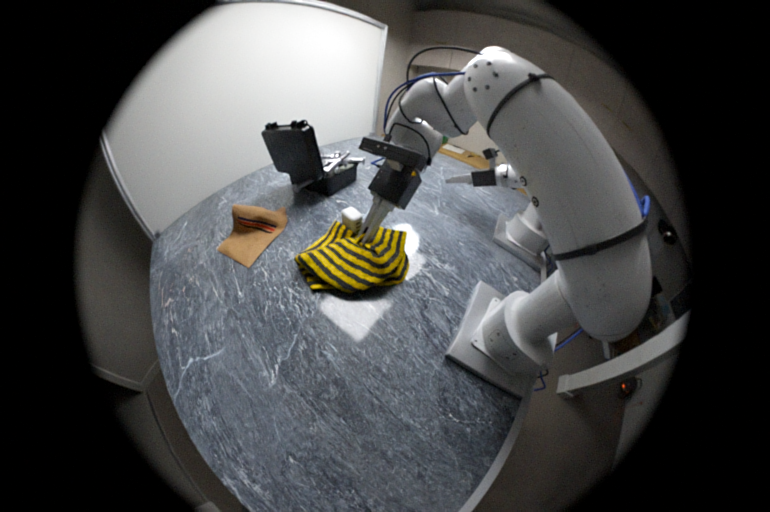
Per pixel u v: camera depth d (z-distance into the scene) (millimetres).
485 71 69
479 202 648
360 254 338
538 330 186
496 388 239
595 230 55
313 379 236
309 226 453
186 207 467
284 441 160
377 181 334
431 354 281
